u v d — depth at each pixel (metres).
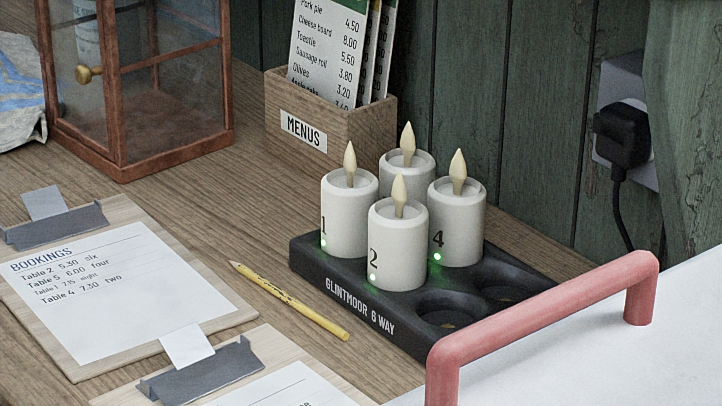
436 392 0.643
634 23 1.047
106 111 1.244
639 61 1.026
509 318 0.658
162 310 1.078
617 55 1.071
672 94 0.855
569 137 1.143
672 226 0.934
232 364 1.006
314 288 1.118
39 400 0.983
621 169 1.017
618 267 0.699
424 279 1.073
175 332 1.008
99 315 1.070
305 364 1.017
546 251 1.174
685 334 0.722
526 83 1.166
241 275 1.134
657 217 1.088
